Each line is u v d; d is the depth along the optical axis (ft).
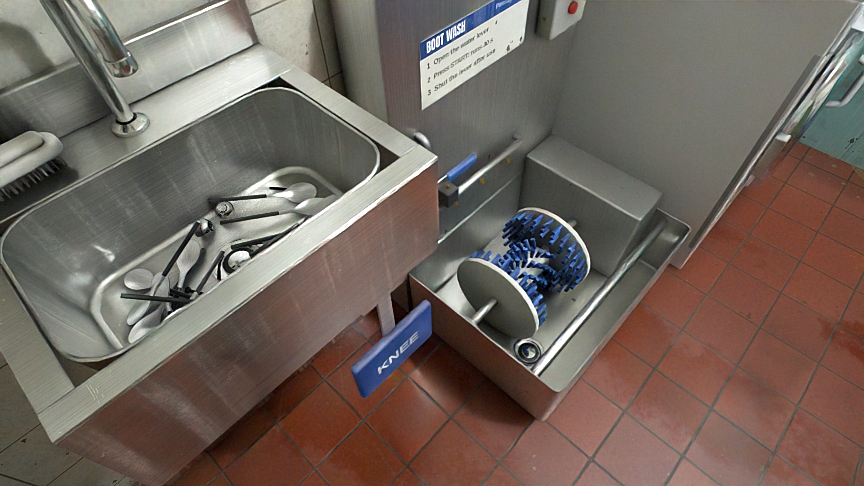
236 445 3.950
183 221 2.093
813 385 4.187
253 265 1.503
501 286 3.755
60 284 1.764
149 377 1.314
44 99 1.770
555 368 4.091
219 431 1.715
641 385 4.207
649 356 4.367
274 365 1.745
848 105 4.863
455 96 3.079
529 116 4.044
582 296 4.512
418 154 1.797
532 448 3.906
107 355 1.331
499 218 4.756
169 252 2.047
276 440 3.970
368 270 1.871
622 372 4.280
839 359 4.326
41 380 1.287
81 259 1.851
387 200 1.702
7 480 2.639
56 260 1.767
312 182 2.285
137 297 1.705
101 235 1.869
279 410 4.118
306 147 2.234
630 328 4.538
